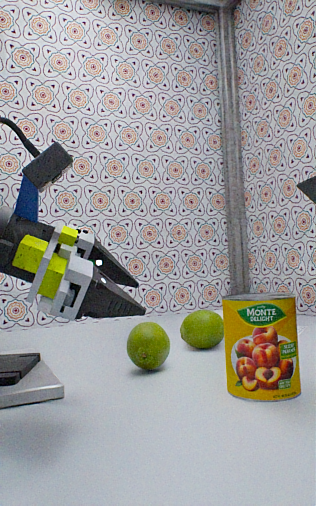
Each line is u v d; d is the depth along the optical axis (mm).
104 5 1116
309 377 497
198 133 1208
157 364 554
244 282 1204
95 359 652
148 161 1146
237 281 1192
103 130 1101
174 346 719
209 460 305
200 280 1191
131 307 378
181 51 1198
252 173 1174
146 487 273
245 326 428
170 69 1183
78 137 1075
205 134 1217
